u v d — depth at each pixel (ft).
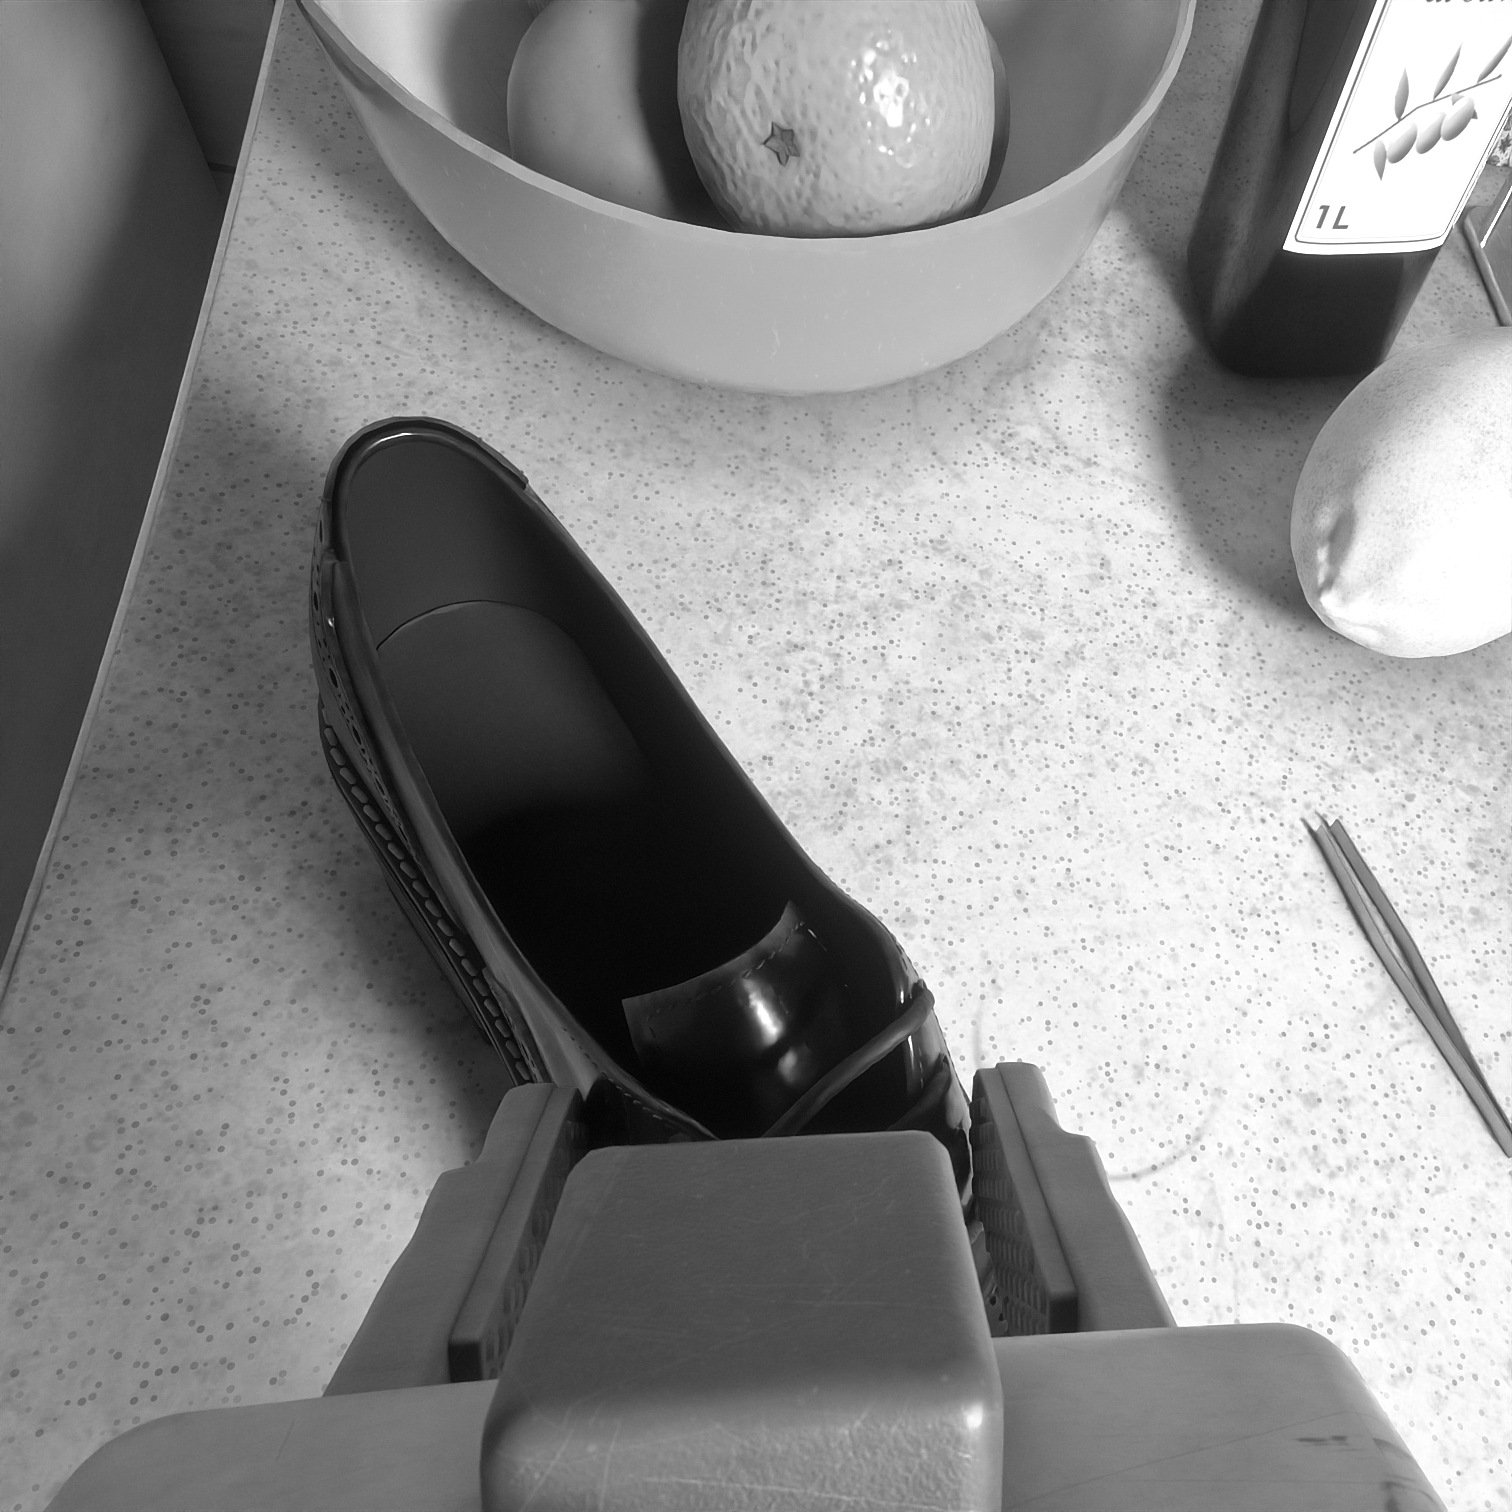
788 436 1.300
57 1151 0.940
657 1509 0.269
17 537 1.490
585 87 1.112
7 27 1.488
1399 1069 1.103
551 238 1.034
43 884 1.017
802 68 0.973
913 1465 0.274
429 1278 0.512
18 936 0.999
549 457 1.247
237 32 1.799
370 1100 0.979
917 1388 0.274
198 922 1.019
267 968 1.010
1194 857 1.163
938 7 0.989
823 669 1.193
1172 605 1.279
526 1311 0.300
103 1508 0.348
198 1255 0.923
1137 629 1.261
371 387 1.250
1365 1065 1.101
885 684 1.195
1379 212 1.266
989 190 1.285
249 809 1.061
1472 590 1.128
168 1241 0.925
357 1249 0.936
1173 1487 0.350
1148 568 1.294
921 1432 0.273
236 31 1.798
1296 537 1.202
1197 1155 1.047
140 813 1.048
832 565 1.243
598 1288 0.303
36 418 1.523
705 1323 0.291
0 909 1.480
